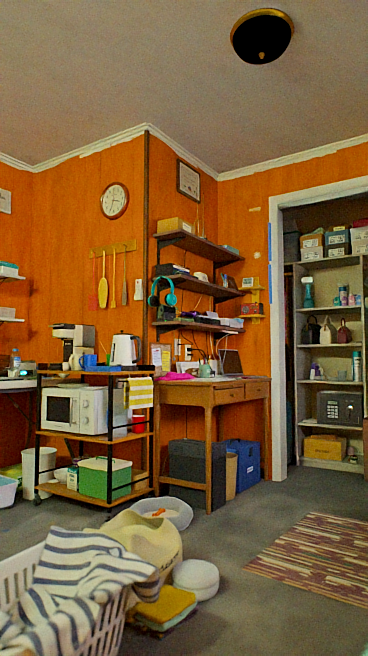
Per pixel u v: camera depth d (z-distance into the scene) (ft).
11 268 9.926
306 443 11.760
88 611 3.391
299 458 11.664
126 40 6.743
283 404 10.482
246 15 6.197
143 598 4.092
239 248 11.158
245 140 9.788
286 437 11.378
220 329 9.978
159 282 9.087
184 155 10.273
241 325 10.809
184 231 8.674
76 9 6.150
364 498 8.893
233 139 9.745
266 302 10.647
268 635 4.442
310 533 7.045
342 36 6.651
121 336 8.236
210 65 7.309
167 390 8.605
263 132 9.445
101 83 7.789
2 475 9.401
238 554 6.303
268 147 10.107
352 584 5.435
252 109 8.583
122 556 4.402
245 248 11.062
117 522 5.878
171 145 9.813
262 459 10.245
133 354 8.301
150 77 7.621
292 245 13.513
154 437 8.710
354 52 6.995
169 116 8.835
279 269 10.622
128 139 9.409
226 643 4.314
